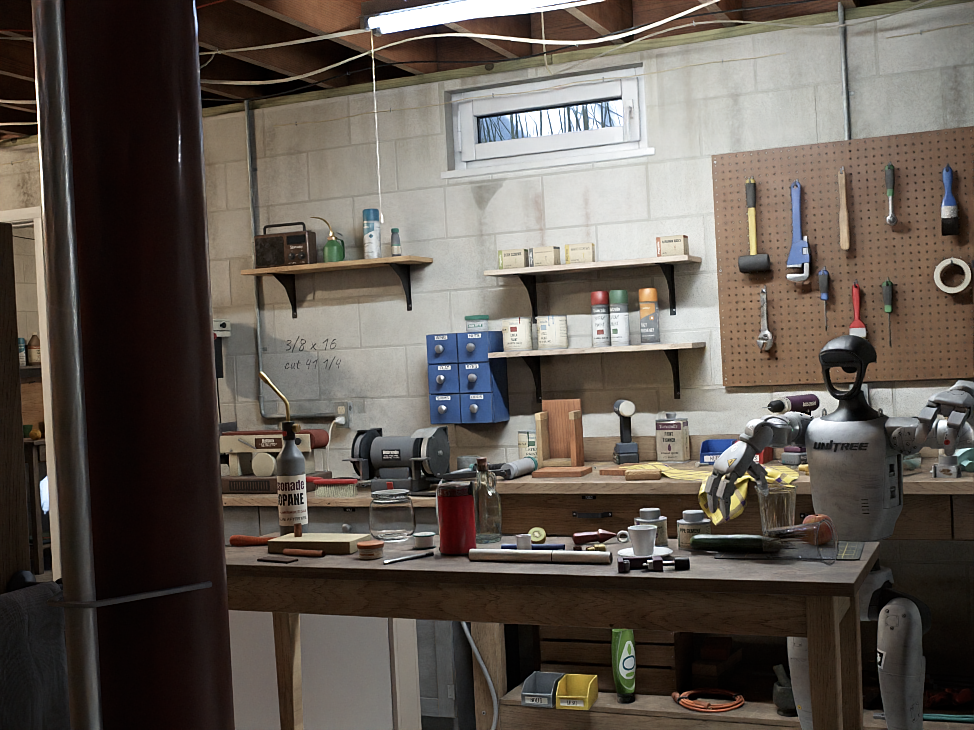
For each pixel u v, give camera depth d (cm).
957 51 395.9
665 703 386.1
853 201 408.0
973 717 353.4
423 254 476.2
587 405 450.6
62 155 70.1
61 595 72.8
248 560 289.8
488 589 265.2
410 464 430.1
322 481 430.8
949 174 391.3
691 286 433.8
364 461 434.5
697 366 433.6
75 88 73.1
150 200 73.1
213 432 76.4
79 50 72.8
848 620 264.1
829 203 411.1
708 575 242.7
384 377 484.6
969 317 394.4
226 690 76.4
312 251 485.0
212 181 515.5
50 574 798.4
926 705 366.5
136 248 72.7
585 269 436.8
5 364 131.8
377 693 365.2
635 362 442.8
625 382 444.5
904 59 402.6
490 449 466.9
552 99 457.9
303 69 469.6
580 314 450.7
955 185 395.0
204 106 530.7
